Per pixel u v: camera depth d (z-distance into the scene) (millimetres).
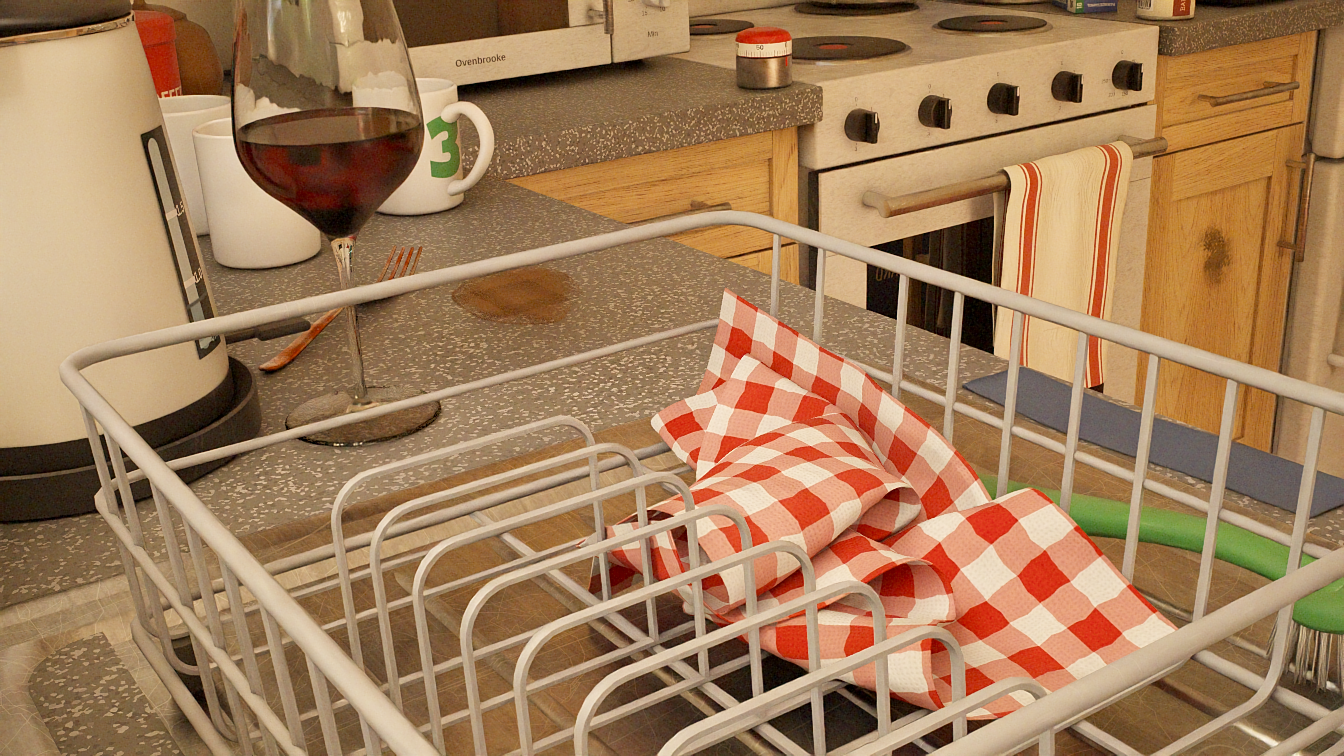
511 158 1439
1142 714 506
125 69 674
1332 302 2355
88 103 656
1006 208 1834
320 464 721
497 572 568
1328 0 2138
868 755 324
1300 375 2397
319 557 586
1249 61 2129
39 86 640
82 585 605
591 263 1025
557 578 567
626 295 954
